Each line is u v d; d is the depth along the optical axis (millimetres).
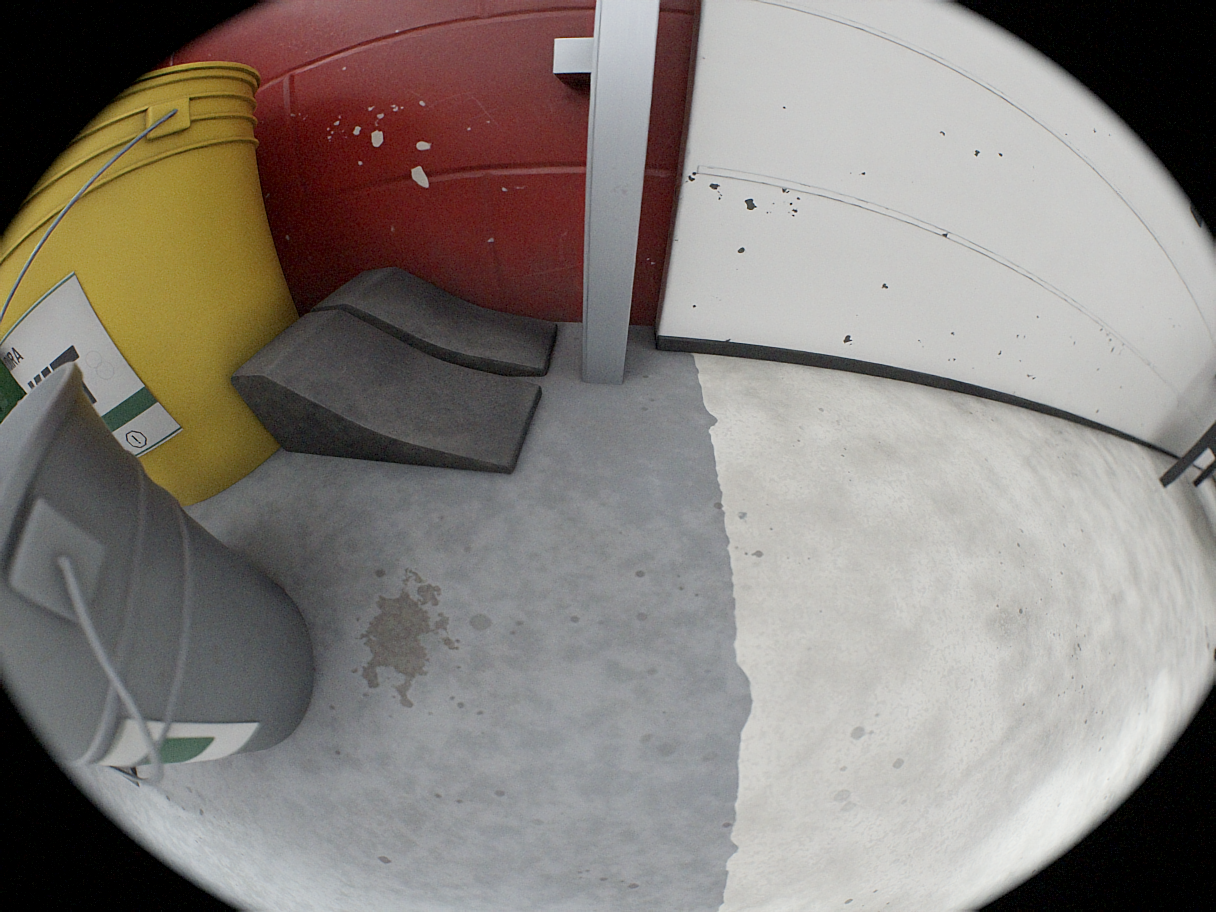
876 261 259
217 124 66
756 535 235
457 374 290
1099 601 166
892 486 266
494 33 115
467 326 335
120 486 66
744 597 205
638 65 105
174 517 99
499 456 254
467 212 291
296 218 264
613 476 264
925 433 314
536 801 120
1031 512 247
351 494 242
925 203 195
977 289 253
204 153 76
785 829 101
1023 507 252
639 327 408
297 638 153
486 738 144
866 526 240
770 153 191
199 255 127
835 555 224
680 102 188
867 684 162
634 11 65
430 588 201
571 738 148
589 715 157
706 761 138
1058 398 347
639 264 345
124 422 133
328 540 216
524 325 365
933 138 135
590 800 122
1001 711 127
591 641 186
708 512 246
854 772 122
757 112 160
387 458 256
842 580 212
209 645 85
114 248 66
